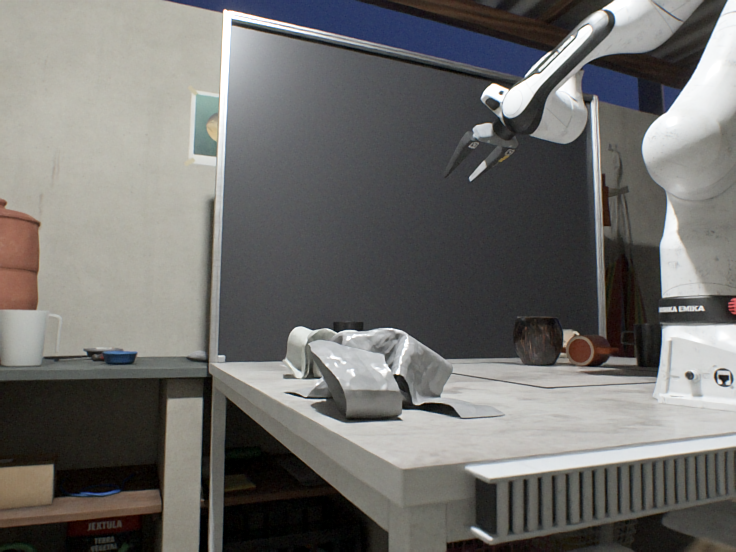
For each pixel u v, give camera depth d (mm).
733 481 450
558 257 1914
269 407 743
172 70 2108
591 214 1991
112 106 2010
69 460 1860
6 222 1608
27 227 1665
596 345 1388
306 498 2104
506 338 1800
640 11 877
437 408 625
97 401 1911
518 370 1256
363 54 1682
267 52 1562
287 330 1518
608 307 2798
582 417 585
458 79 1812
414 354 671
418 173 1722
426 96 1758
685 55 3222
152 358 1881
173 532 1490
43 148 1907
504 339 1796
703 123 655
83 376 1400
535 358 1396
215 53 2181
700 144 653
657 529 2570
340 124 1632
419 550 377
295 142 1572
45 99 1922
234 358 1456
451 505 390
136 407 1960
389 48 1697
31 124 1898
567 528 378
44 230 1889
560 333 1400
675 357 708
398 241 1675
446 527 388
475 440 462
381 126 1685
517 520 363
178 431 1518
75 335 1901
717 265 694
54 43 1947
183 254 2070
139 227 2015
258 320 1489
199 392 1550
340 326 1385
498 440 463
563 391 833
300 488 1689
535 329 1390
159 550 1603
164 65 2098
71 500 1524
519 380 1010
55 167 1918
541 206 1903
